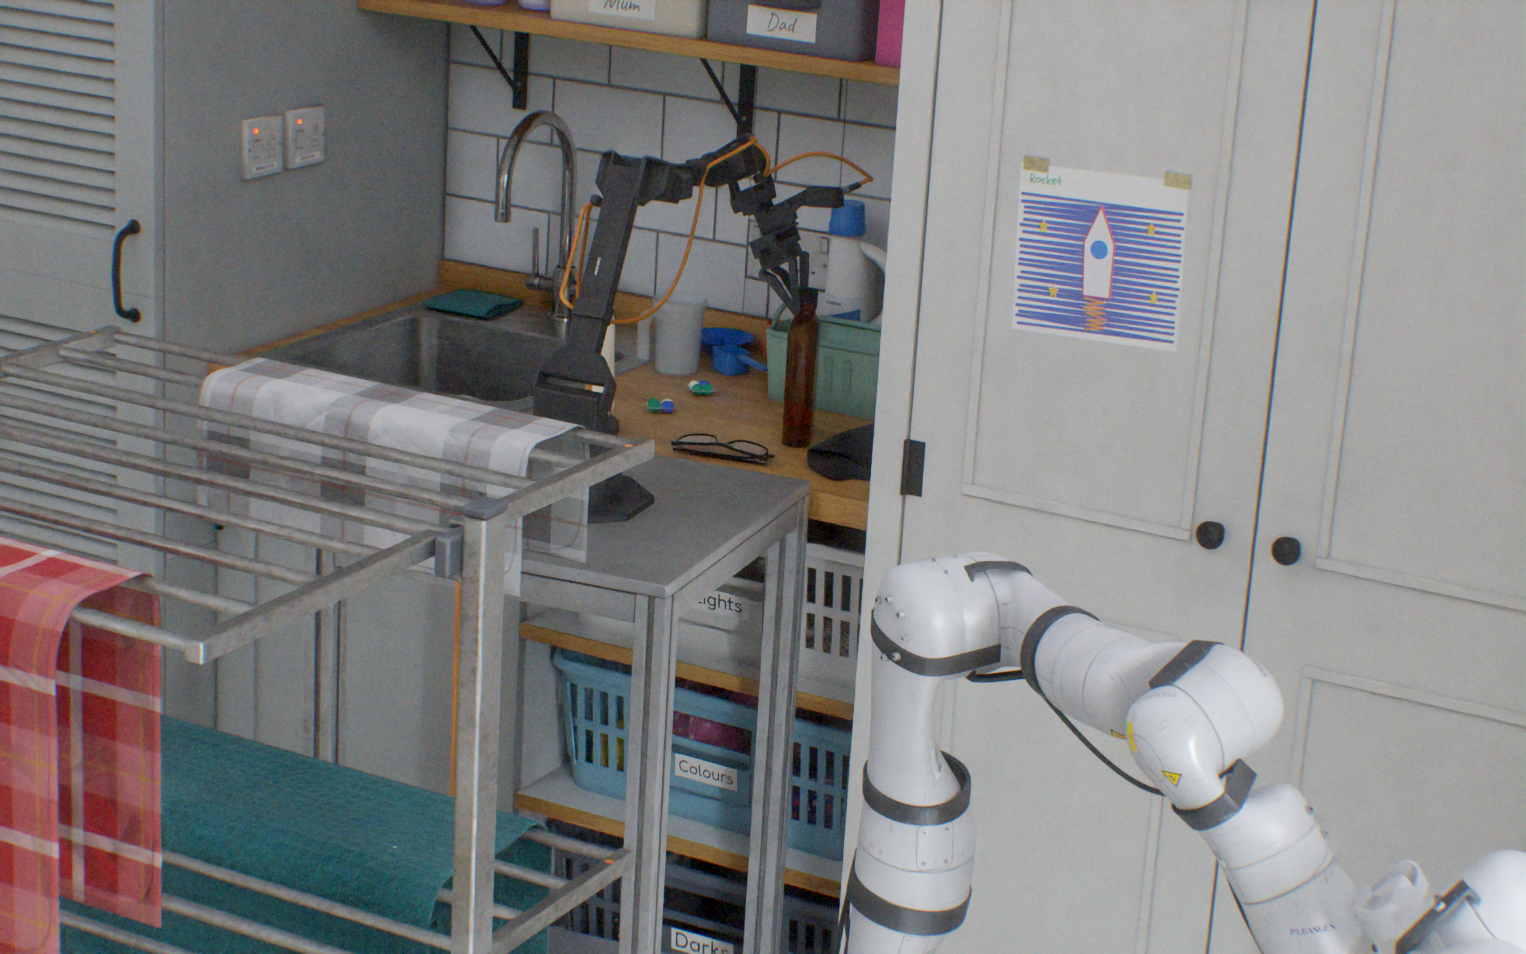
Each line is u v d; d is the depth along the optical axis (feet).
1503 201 10.604
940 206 11.664
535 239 15.259
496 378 15.120
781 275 13.393
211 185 13.918
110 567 7.310
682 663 13.349
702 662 13.367
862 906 7.546
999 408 11.754
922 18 11.493
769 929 13.151
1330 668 11.350
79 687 7.572
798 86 14.554
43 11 13.628
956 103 11.525
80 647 7.537
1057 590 11.825
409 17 15.105
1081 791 11.992
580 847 9.121
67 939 9.435
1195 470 11.405
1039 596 7.119
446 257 15.796
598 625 13.707
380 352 14.997
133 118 13.514
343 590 7.369
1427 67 10.618
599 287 12.099
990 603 7.190
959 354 11.780
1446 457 10.932
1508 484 10.845
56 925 7.264
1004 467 11.806
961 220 11.636
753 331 14.963
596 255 12.132
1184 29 11.015
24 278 14.062
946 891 7.489
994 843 12.244
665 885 14.584
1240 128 11.004
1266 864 6.333
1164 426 11.436
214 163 13.907
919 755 7.298
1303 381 11.124
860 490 12.777
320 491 8.883
